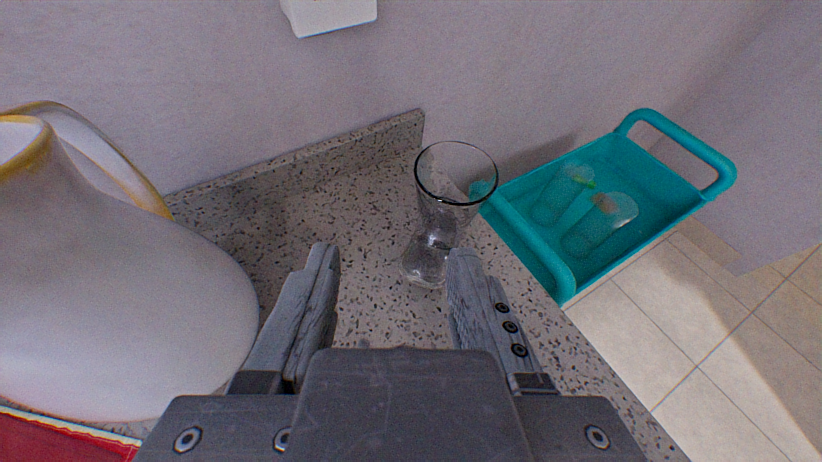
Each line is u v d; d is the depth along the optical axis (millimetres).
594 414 65
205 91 276
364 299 339
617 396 299
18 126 142
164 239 188
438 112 462
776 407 1063
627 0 496
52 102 179
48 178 119
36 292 126
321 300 105
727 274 1335
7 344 130
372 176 435
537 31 441
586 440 60
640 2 519
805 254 1410
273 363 81
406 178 436
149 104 261
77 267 138
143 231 175
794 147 1028
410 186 428
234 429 58
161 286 176
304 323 95
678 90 988
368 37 317
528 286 356
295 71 304
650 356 1134
